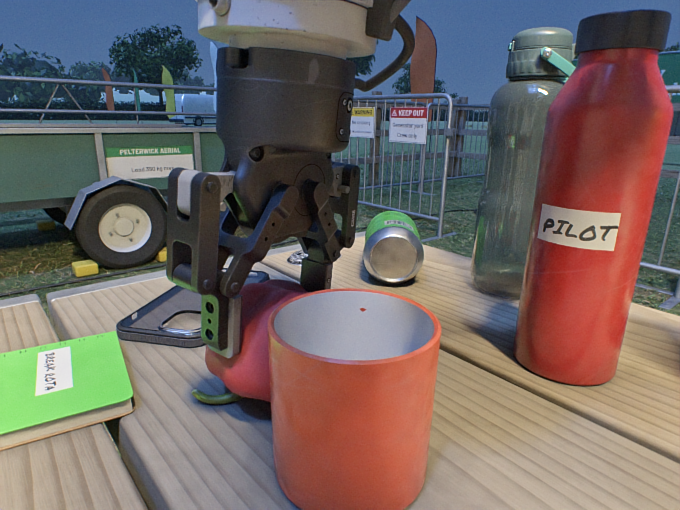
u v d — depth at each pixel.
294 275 0.537
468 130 7.067
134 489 0.227
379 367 0.181
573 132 0.282
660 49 0.270
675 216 4.633
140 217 2.813
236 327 0.251
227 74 0.226
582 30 0.283
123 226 2.749
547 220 0.306
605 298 0.298
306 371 0.186
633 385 0.321
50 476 0.233
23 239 3.408
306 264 0.321
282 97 0.219
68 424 0.266
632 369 0.342
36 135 2.484
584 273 0.296
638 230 0.288
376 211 4.632
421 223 4.139
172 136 2.948
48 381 0.294
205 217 0.213
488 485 0.232
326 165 0.283
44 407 0.268
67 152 2.596
